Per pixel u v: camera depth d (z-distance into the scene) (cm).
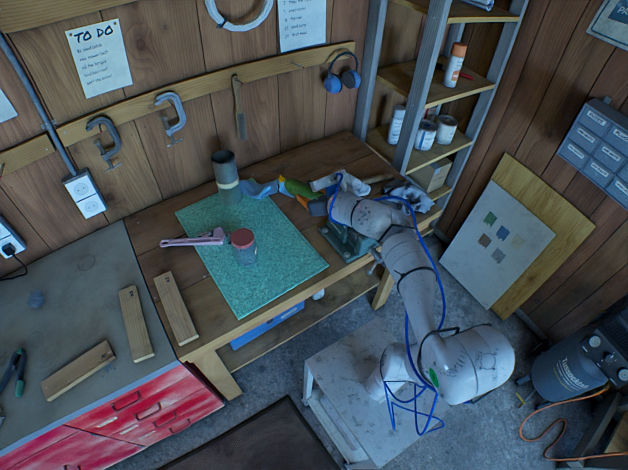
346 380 105.0
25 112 75.6
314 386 174.8
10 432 70.8
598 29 100.1
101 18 72.7
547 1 110.4
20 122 76.3
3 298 96.1
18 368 79.9
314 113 145.8
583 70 112.1
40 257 108.5
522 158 159.4
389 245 56.9
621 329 109.9
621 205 109.2
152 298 105.1
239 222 123.4
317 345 189.9
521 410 165.1
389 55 145.6
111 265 108.9
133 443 125.7
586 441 135.1
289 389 173.1
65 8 64.4
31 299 94.5
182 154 120.9
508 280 187.6
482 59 152.5
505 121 158.6
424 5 106.3
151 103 97.9
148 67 91.0
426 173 192.7
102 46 77.9
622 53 97.4
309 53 119.4
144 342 91.0
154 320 97.6
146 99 96.0
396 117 155.4
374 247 110.6
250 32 102.5
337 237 119.3
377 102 164.5
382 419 97.2
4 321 90.8
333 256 116.3
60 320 93.9
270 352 185.8
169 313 97.5
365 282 183.3
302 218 126.6
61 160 92.2
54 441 85.4
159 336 94.5
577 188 138.2
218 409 163.6
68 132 86.4
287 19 106.0
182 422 139.0
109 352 87.8
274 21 104.2
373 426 95.8
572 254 153.7
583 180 133.8
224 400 166.9
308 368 109.1
